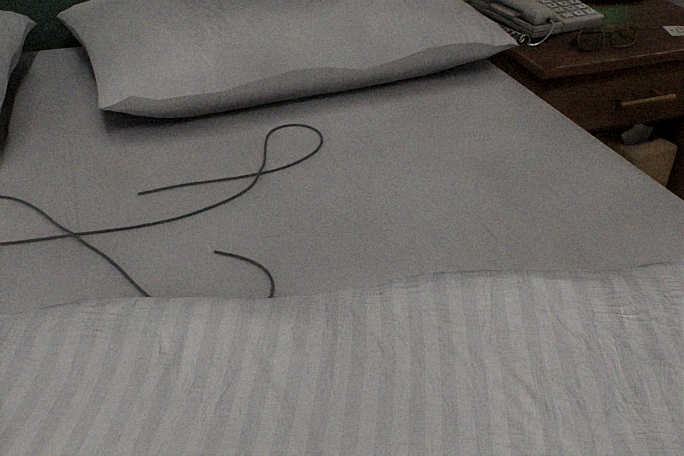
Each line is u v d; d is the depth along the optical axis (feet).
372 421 1.808
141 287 2.569
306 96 3.839
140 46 3.466
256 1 3.906
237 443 1.748
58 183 3.134
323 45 3.670
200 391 1.878
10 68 3.696
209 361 1.949
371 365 1.958
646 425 1.813
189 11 3.703
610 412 1.844
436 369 1.957
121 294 2.536
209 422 1.799
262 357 1.962
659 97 4.682
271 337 2.008
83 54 4.369
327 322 2.067
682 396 1.893
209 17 3.636
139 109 3.402
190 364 1.942
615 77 4.651
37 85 3.978
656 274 2.270
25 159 3.300
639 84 4.749
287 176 3.217
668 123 5.487
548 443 1.763
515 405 1.858
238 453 1.725
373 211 3.000
